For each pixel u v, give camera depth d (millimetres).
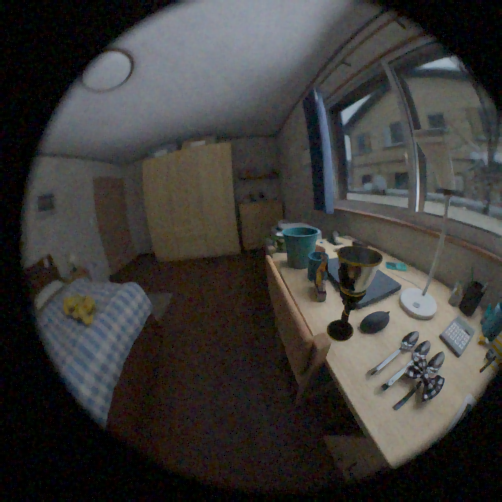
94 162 934
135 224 2430
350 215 1008
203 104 1177
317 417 355
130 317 500
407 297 326
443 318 197
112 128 667
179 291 1522
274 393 539
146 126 1112
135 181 2154
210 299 1432
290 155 1975
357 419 87
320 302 413
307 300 429
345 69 502
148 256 2628
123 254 2048
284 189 2639
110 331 309
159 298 1328
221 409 398
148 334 663
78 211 775
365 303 354
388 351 201
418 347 165
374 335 257
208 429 242
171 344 793
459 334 109
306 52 503
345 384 163
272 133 2530
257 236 2798
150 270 1992
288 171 2269
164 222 2137
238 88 1020
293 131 1758
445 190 206
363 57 305
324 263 371
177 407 317
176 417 244
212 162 2071
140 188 2249
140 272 1888
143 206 2391
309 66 691
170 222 2170
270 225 2794
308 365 236
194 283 1721
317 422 323
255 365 741
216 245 2498
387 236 688
